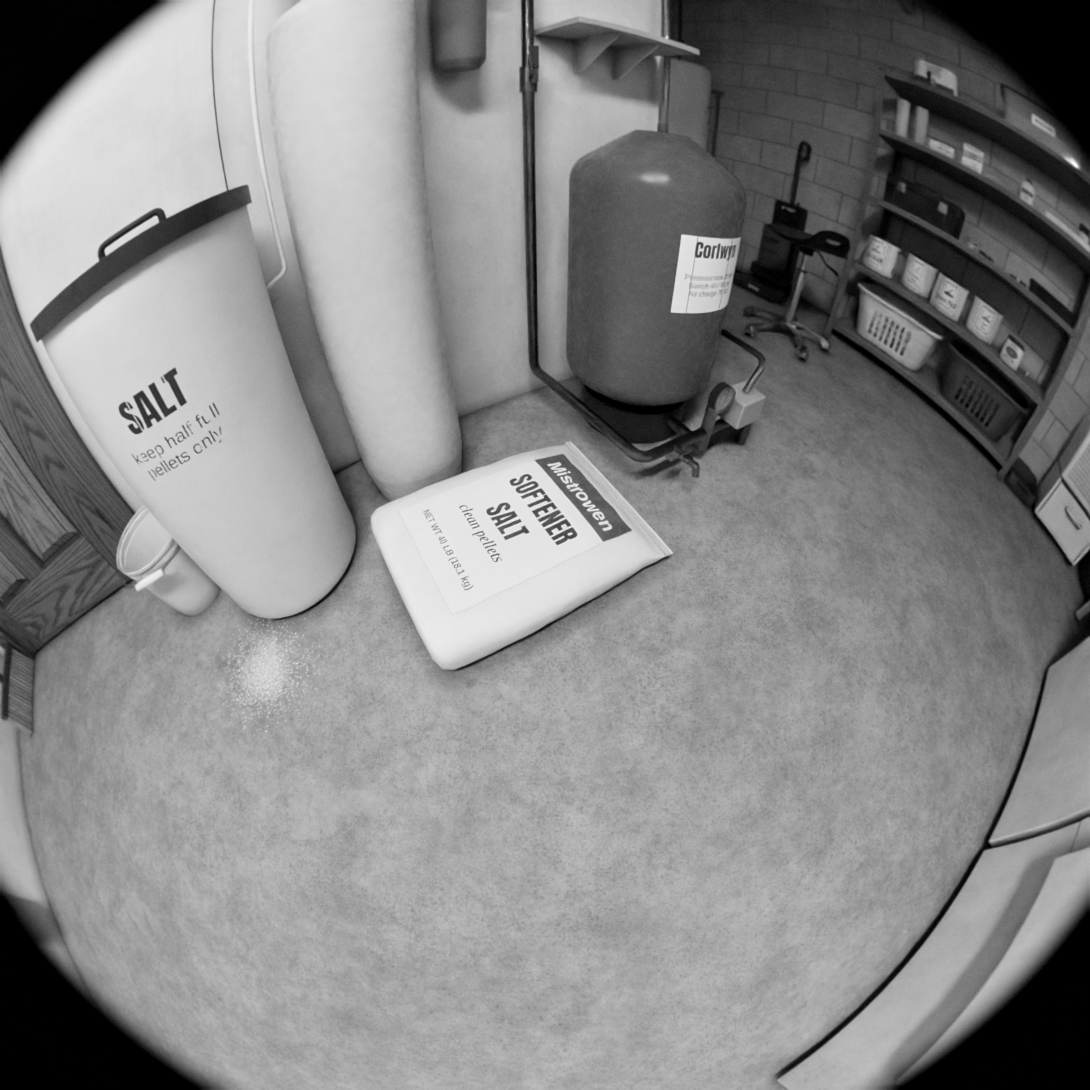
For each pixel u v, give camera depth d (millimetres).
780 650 786
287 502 661
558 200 877
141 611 805
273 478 612
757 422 1247
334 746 668
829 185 1459
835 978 312
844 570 901
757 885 496
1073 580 796
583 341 956
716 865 534
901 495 1066
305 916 441
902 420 1339
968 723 603
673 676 766
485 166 722
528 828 596
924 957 227
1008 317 958
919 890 386
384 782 635
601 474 1013
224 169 406
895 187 979
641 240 687
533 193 772
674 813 604
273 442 588
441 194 732
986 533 968
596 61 566
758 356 935
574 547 806
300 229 481
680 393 983
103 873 315
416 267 612
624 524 869
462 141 647
